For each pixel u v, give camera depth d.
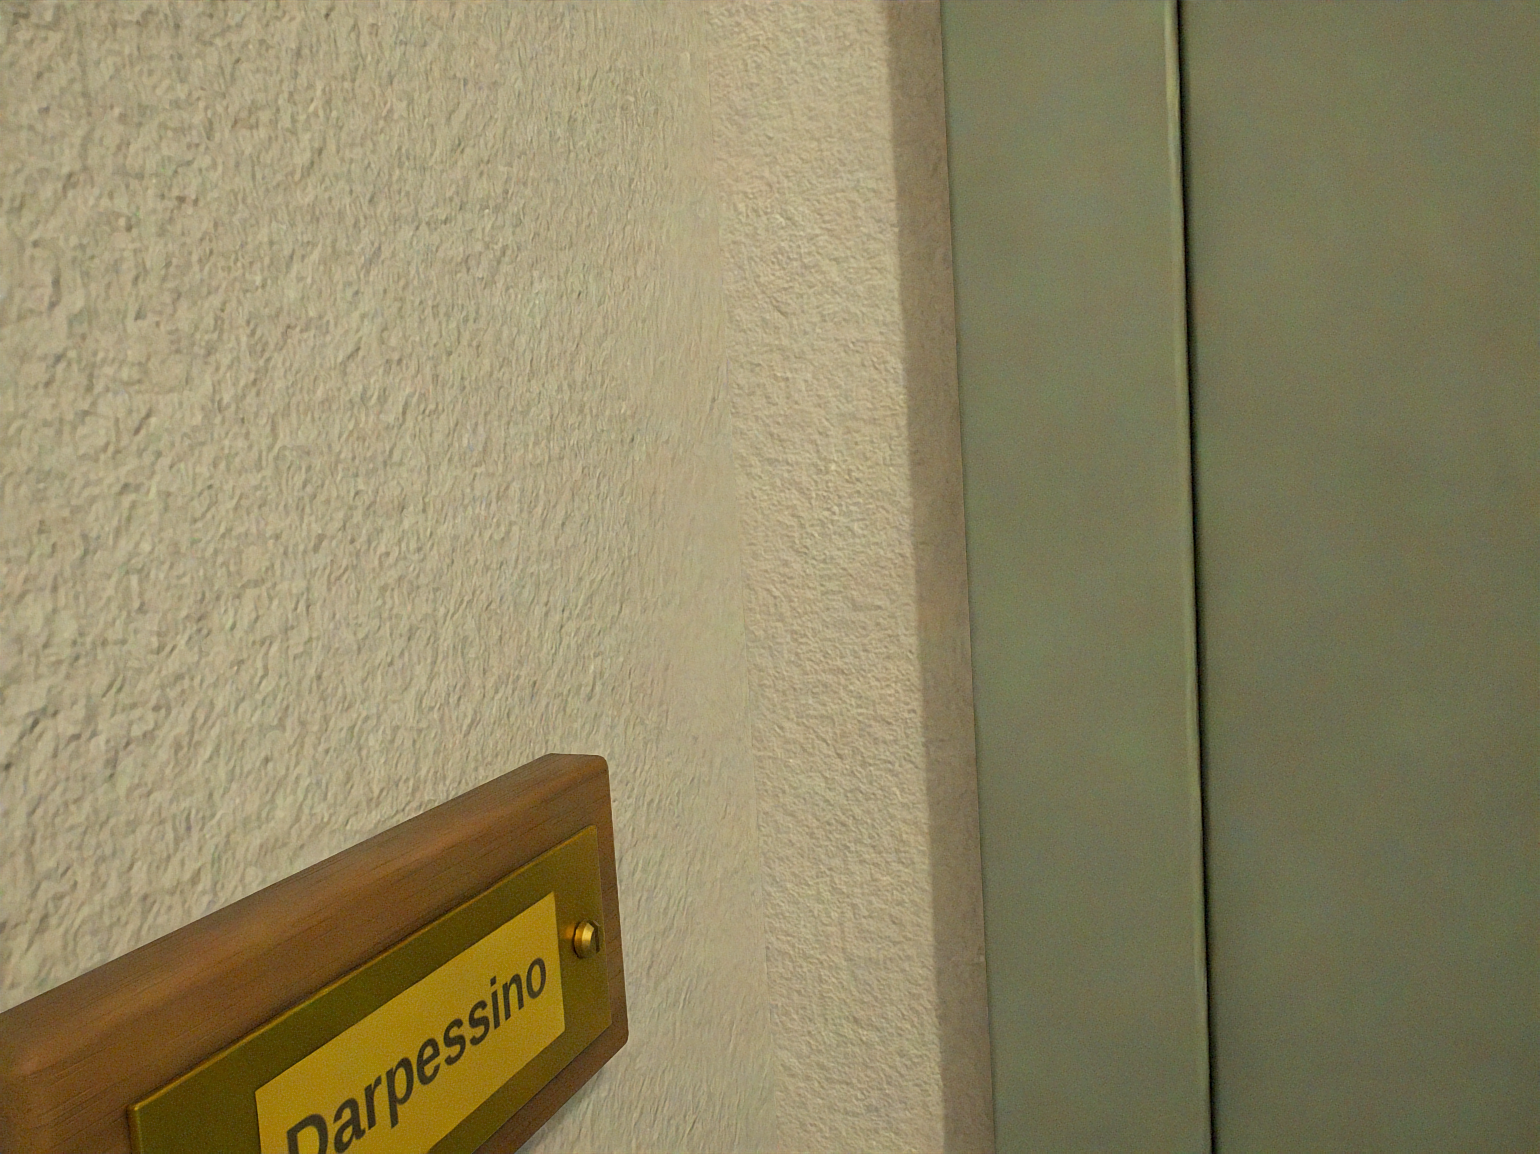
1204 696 0.343
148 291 0.197
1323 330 0.322
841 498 0.397
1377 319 0.317
